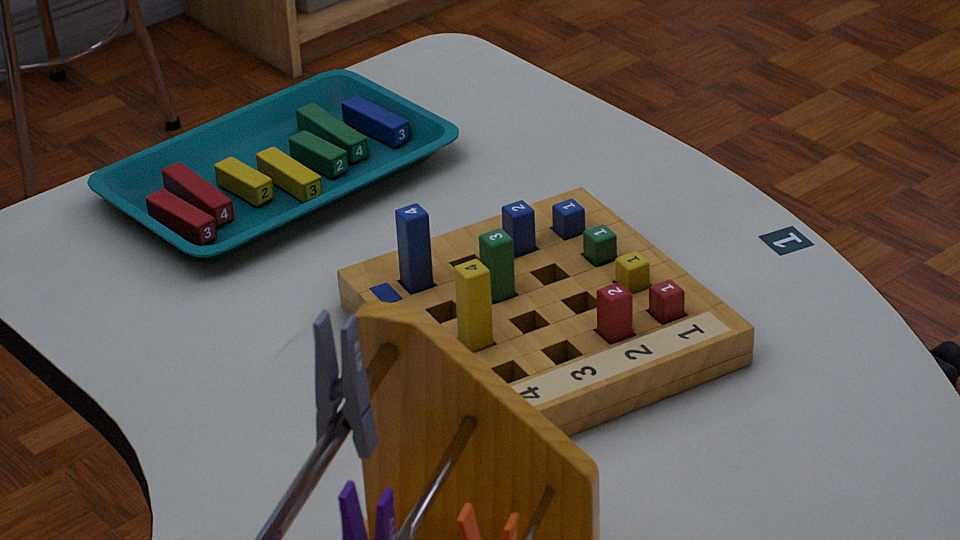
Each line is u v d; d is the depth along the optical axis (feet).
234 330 5.344
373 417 3.953
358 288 5.274
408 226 5.134
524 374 4.947
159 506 4.751
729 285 5.420
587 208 5.555
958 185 10.389
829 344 5.176
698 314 5.108
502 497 4.260
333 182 5.942
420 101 6.354
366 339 4.146
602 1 12.355
